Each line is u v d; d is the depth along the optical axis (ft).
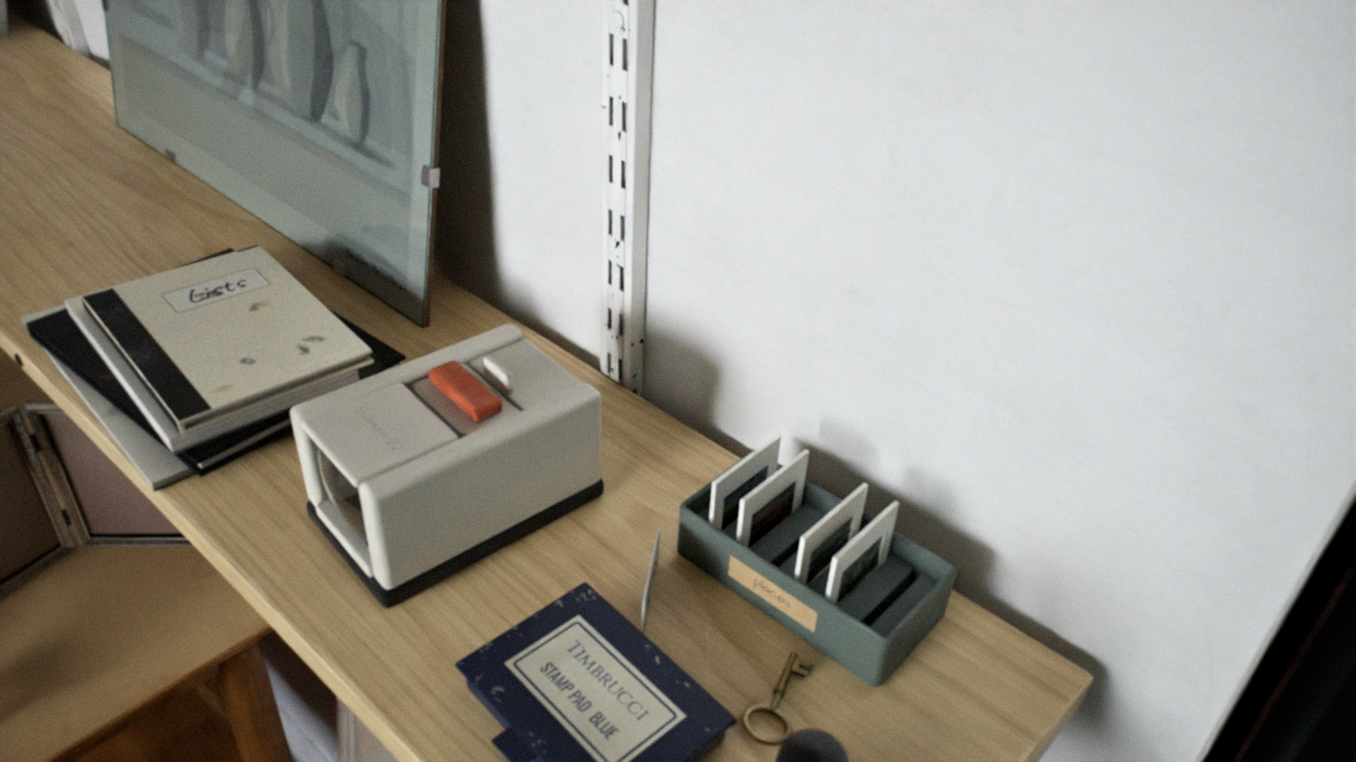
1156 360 1.310
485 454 1.538
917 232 1.476
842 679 1.501
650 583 1.549
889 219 1.500
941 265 1.471
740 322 1.808
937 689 1.496
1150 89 1.182
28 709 3.210
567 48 1.826
